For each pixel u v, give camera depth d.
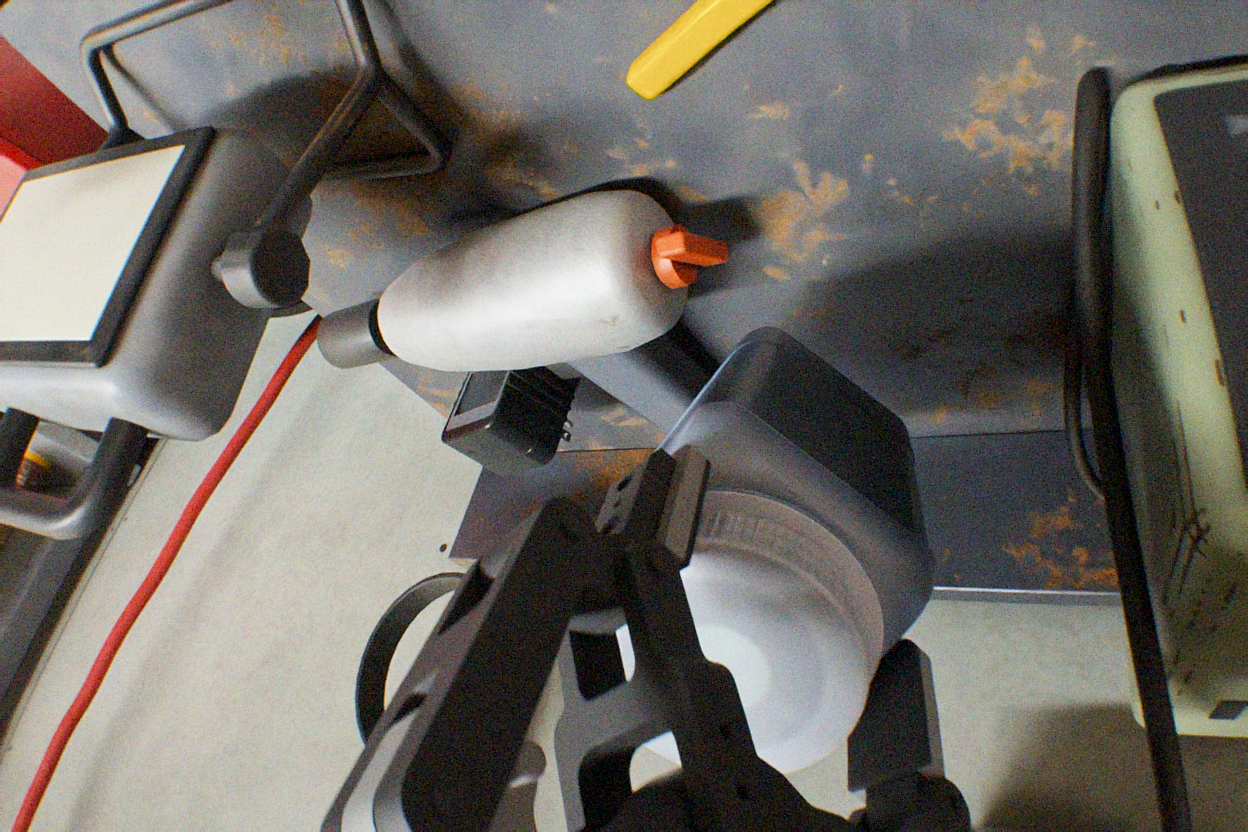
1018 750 0.311
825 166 0.262
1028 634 0.336
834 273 0.308
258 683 0.584
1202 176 0.156
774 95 0.242
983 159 0.242
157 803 0.564
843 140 0.250
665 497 0.150
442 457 0.630
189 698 0.619
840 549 0.165
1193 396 0.137
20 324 0.204
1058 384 0.332
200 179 0.207
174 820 0.543
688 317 0.359
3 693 0.760
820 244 0.296
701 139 0.265
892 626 0.177
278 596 0.635
